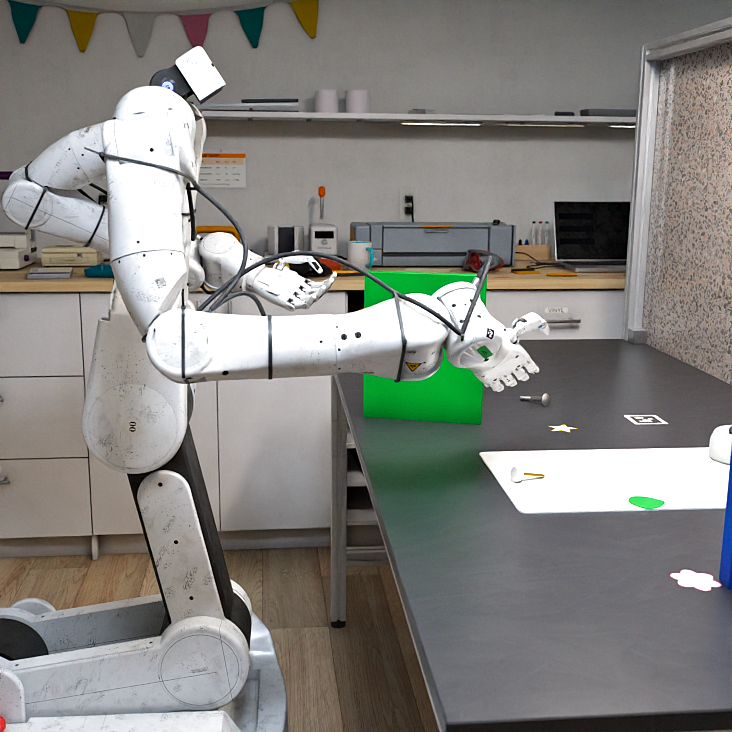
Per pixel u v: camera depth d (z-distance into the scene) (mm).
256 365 1178
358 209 3556
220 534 3087
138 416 1430
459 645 910
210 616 1543
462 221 3608
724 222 2036
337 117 3236
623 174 3636
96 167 1637
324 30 3410
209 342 1163
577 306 2989
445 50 3470
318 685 2300
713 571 1082
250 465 2984
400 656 2440
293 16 3389
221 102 3424
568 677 855
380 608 2702
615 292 2993
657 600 1008
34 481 2922
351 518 3099
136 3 3325
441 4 3434
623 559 1113
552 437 1610
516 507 1274
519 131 3559
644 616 972
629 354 2328
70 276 2877
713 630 944
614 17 3509
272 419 2961
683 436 1623
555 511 1259
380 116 3251
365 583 2862
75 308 2825
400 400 1709
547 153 3588
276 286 1756
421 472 1421
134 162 1174
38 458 2915
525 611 981
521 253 3536
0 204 3417
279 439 2977
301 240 3335
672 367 2181
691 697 824
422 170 3551
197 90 1377
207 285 1825
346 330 1194
